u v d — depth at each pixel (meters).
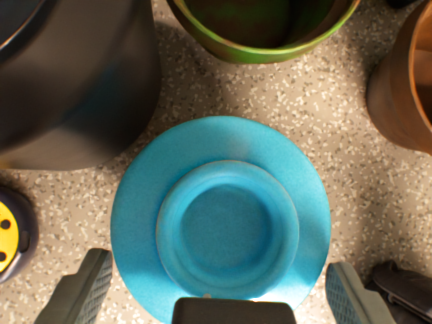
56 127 0.134
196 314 0.106
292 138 0.305
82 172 0.290
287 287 0.204
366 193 0.308
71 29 0.119
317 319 0.301
